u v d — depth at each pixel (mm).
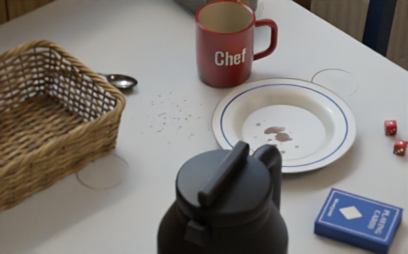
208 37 1565
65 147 1411
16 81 1552
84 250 1357
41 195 1428
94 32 1707
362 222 1388
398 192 1460
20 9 1865
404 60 2619
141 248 1364
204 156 1144
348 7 2367
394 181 1476
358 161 1504
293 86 1595
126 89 1602
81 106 1569
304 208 1430
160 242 1141
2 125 1519
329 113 1556
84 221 1395
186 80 1625
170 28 1723
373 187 1466
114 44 1685
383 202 1445
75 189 1439
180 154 1500
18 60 1644
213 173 1100
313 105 1573
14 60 1540
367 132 1552
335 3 2327
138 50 1676
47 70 1572
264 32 1726
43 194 1429
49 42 1550
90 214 1405
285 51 1690
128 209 1415
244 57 1591
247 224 1102
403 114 1586
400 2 2501
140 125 1542
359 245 1378
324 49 1698
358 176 1481
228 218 1084
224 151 1152
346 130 1524
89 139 1439
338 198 1420
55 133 1512
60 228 1384
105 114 1435
